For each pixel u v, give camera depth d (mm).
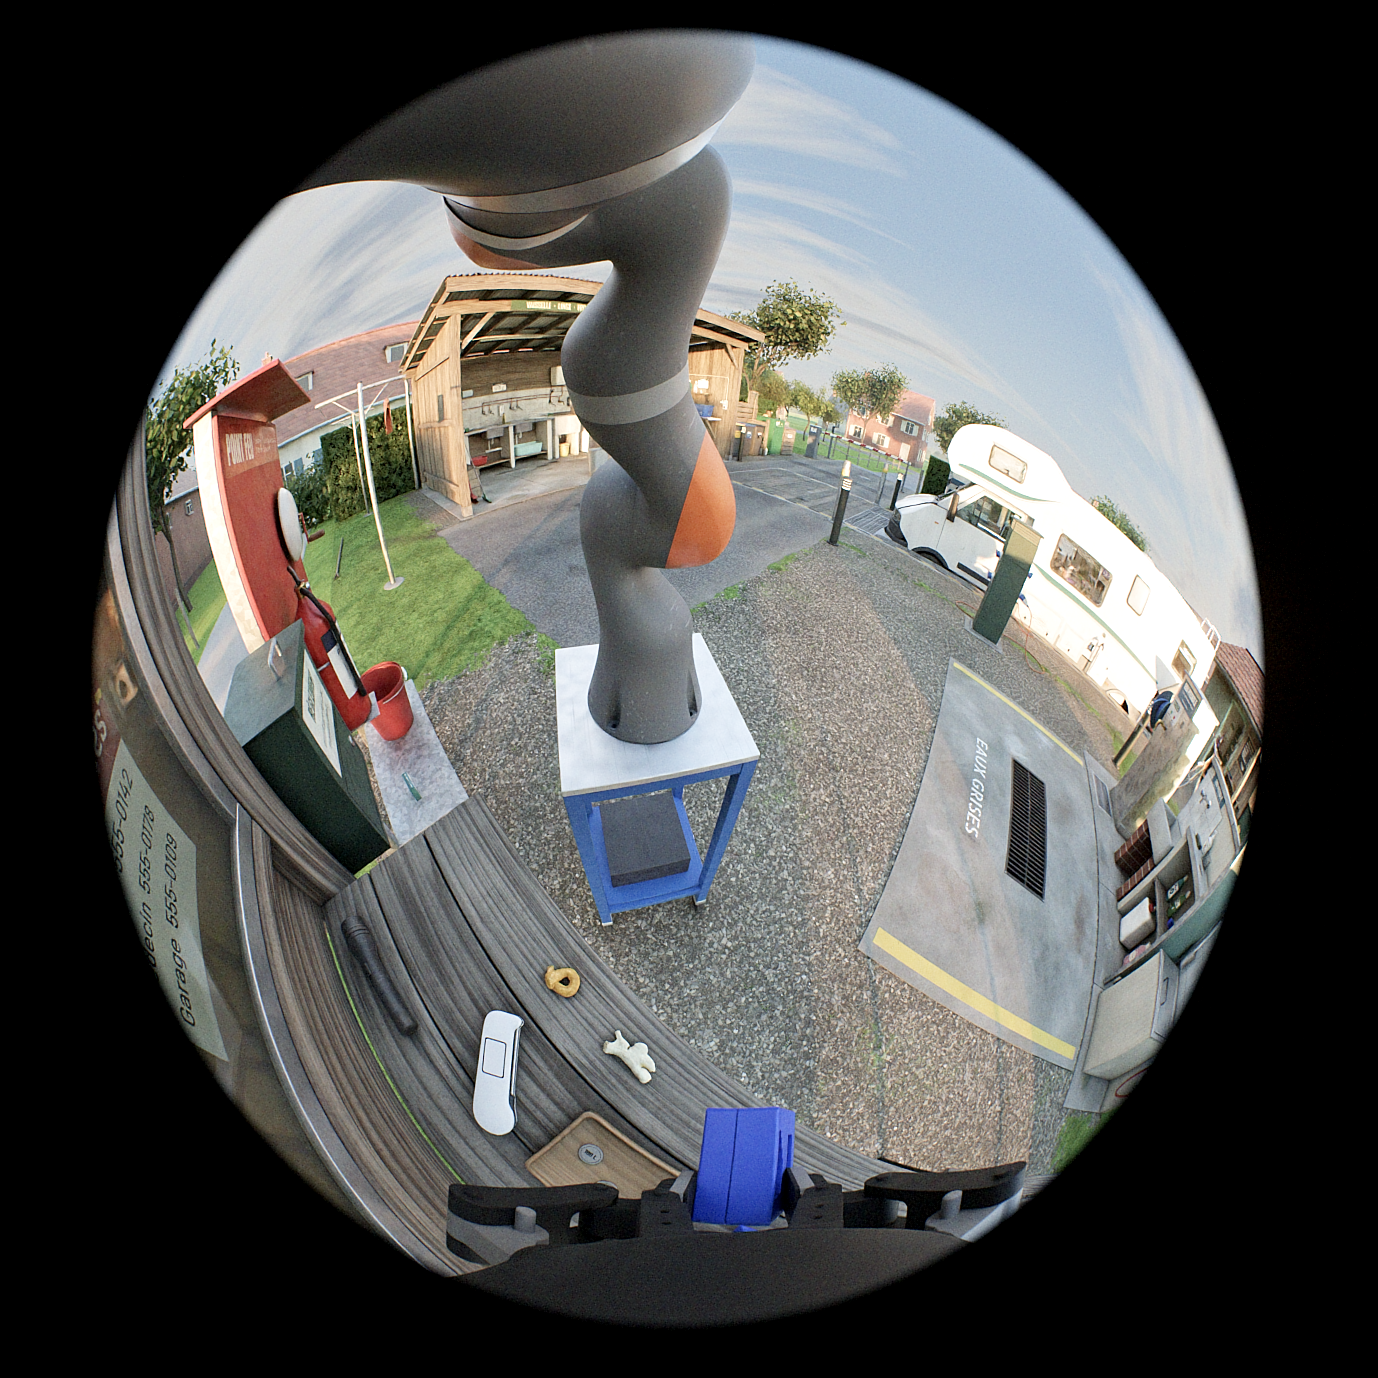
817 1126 610
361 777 548
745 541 3854
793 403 21985
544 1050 279
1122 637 2329
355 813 436
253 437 368
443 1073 219
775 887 1305
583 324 242
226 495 257
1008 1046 601
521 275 2507
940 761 1800
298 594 628
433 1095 191
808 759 1786
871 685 2259
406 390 4281
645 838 1100
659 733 671
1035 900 1087
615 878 1020
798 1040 867
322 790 372
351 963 273
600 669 663
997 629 2866
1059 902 1027
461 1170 121
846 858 1395
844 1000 959
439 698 1839
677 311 225
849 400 30814
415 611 2477
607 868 1111
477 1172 128
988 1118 371
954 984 911
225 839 147
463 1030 270
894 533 4883
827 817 1545
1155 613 1694
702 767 651
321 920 290
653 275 190
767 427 8630
